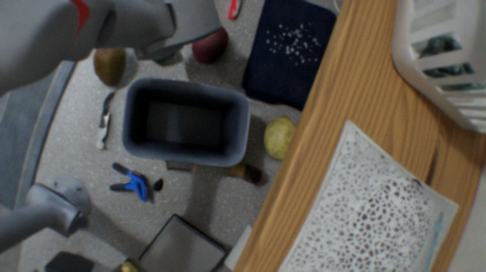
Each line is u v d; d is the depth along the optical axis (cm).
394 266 16.7
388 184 18.3
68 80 133.5
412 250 16.9
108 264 56.3
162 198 59.1
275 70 58.9
